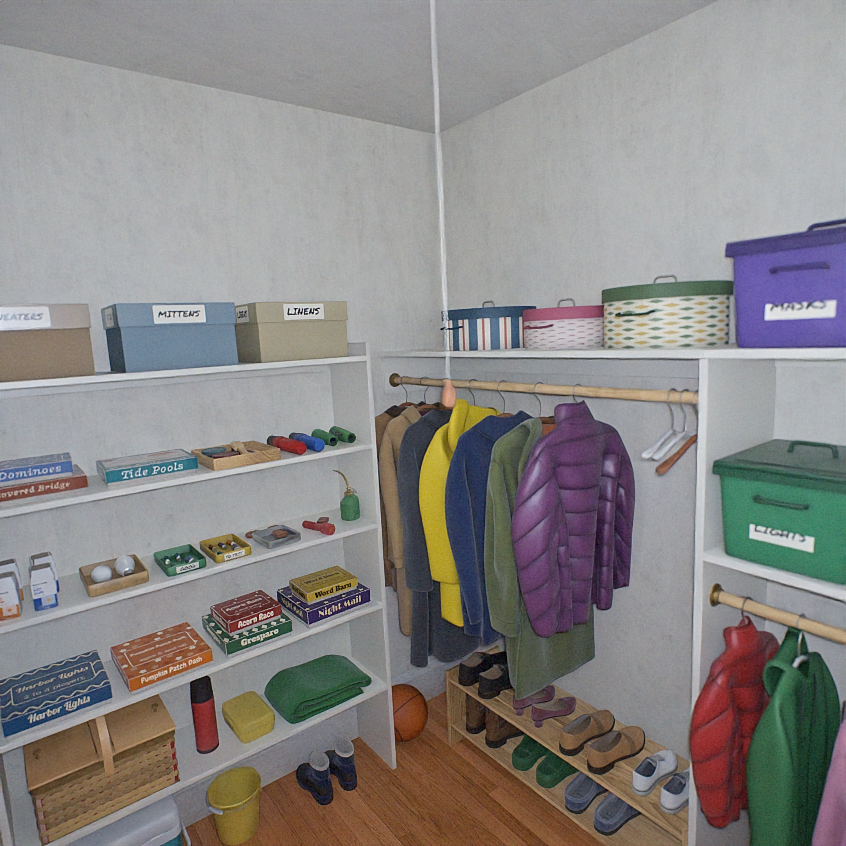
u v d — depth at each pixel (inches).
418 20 66.72
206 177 82.23
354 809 90.34
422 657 93.94
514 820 86.84
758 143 64.39
